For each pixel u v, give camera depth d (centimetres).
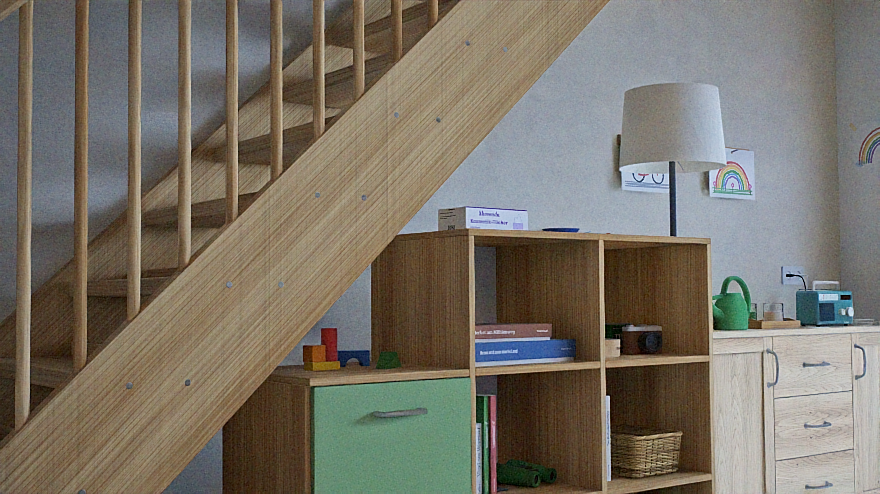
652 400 328.6
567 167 404.0
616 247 330.4
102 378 205.9
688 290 318.2
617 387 340.5
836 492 428.6
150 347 211.8
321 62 238.5
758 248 470.1
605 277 345.7
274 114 231.4
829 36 508.3
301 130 272.8
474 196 376.8
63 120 292.8
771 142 478.6
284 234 230.4
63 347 286.2
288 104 329.6
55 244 290.2
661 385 325.9
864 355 436.7
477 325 272.8
